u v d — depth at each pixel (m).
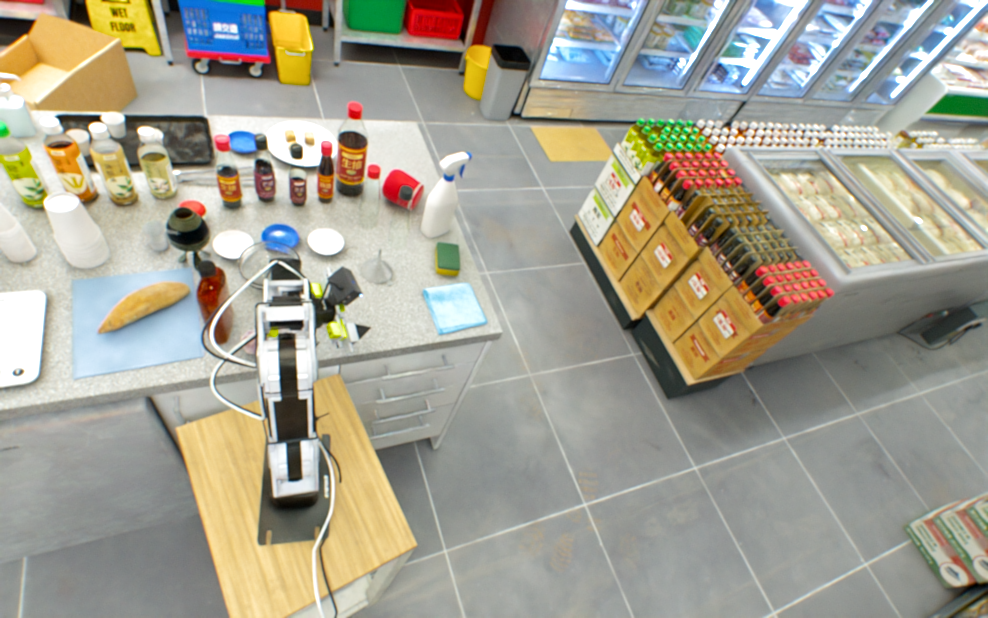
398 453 2.007
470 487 2.010
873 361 3.145
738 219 2.169
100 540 1.593
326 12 3.420
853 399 2.903
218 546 0.924
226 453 1.015
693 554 2.109
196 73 2.923
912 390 3.092
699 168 2.328
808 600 2.135
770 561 2.188
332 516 1.004
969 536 2.244
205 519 0.942
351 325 1.113
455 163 1.305
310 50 2.955
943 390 3.175
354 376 1.330
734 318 2.133
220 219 1.313
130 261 1.178
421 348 1.284
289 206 1.401
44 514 1.300
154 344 1.083
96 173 1.288
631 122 3.984
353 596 1.564
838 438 2.701
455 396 1.672
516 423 2.225
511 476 2.082
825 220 2.553
